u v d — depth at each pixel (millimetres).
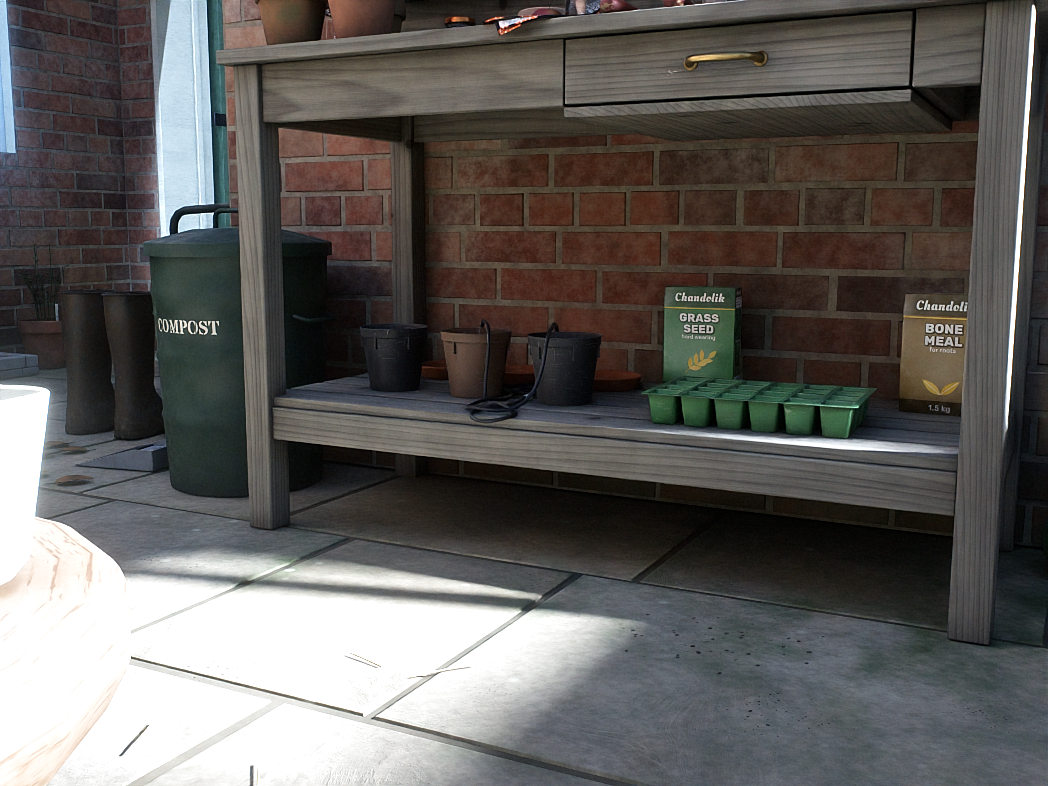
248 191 1929
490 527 2042
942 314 1782
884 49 1424
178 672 1380
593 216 2214
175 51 4765
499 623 1548
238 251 2158
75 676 244
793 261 2043
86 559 305
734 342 1978
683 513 2148
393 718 1242
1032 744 1181
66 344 2910
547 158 2246
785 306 2062
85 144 4649
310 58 1835
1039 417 1886
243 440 2240
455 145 2338
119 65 4783
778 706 1274
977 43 1375
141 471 2508
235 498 2259
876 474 1503
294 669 1380
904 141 1928
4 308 4358
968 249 1900
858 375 2016
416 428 1843
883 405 1903
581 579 1736
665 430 1662
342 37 1828
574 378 1874
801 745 1178
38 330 4238
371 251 2478
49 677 234
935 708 1270
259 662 1403
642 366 2209
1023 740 1190
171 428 2289
